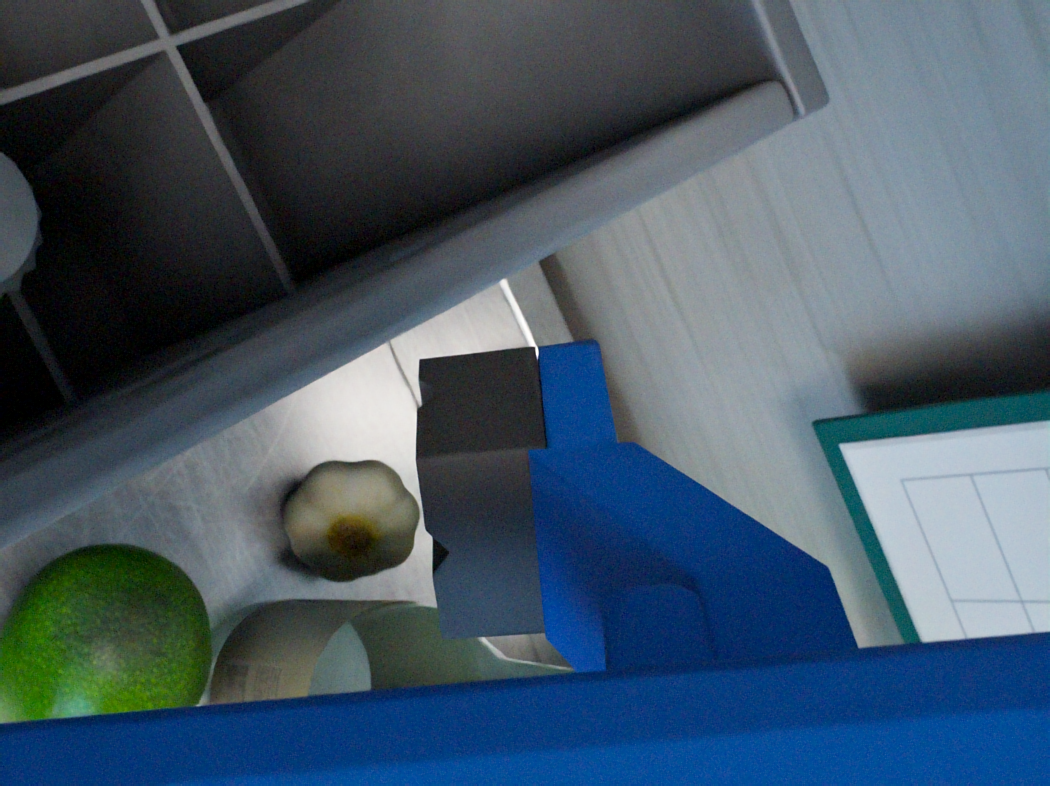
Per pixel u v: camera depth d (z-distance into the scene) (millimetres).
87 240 459
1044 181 336
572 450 94
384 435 536
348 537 486
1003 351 367
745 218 415
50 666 387
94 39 387
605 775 57
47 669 387
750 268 423
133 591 393
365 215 458
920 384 393
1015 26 324
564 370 103
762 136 299
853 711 60
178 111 370
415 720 62
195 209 389
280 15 389
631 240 457
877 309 393
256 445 504
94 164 426
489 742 60
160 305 439
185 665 401
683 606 77
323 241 486
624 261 464
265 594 499
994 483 356
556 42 353
